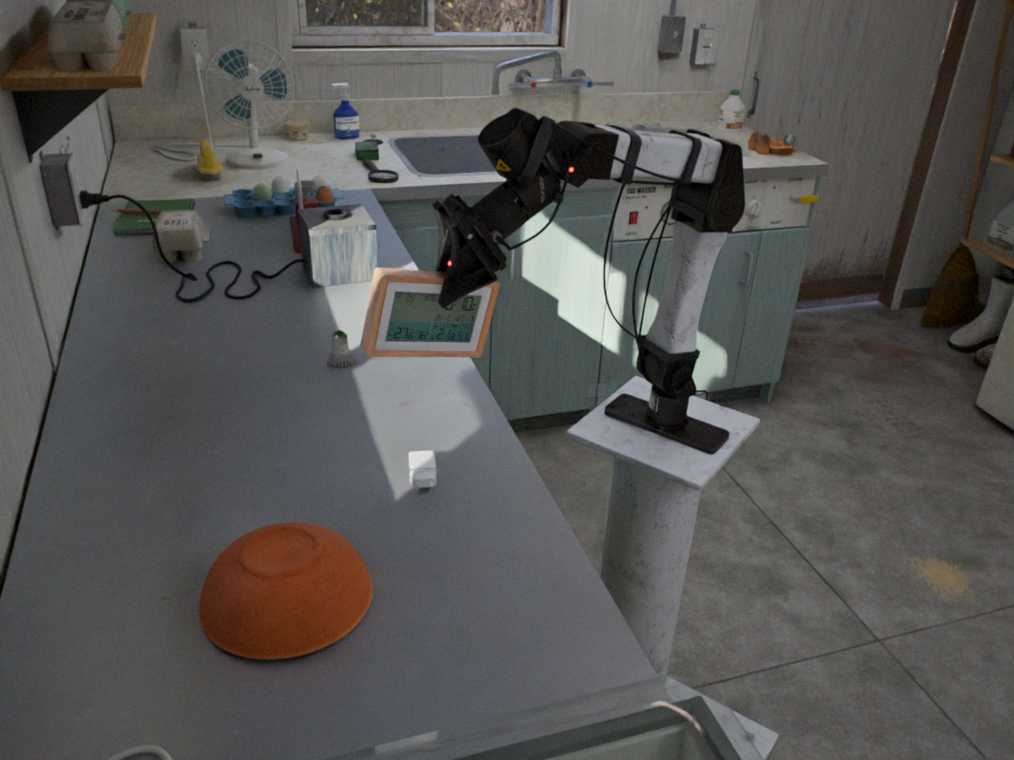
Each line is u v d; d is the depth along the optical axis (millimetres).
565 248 2568
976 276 3789
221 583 909
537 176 1046
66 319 1563
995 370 3053
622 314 2751
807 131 3486
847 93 3458
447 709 852
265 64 2633
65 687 853
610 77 3005
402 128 2843
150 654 895
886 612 2264
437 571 1023
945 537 2547
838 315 3896
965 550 2499
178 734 813
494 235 1043
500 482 1182
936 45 3481
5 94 1315
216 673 877
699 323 2868
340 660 899
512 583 1011
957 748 1904
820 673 2074
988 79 3523
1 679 858
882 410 3176
